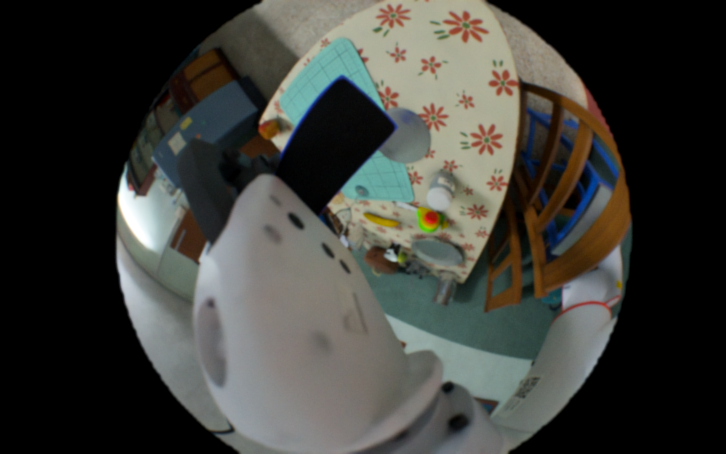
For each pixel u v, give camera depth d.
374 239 0.847
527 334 0.418
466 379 0.454
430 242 0.565
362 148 0.087
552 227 0.267
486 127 0.152
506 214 0.442
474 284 0.781
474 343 0.572
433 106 0.170
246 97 0.678
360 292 0.057
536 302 0.486
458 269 0.658
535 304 0.484
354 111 0.067
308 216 0.063
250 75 0.563
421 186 0.347
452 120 0.175
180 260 0.712
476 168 0.226
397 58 0.116
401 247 0.761
